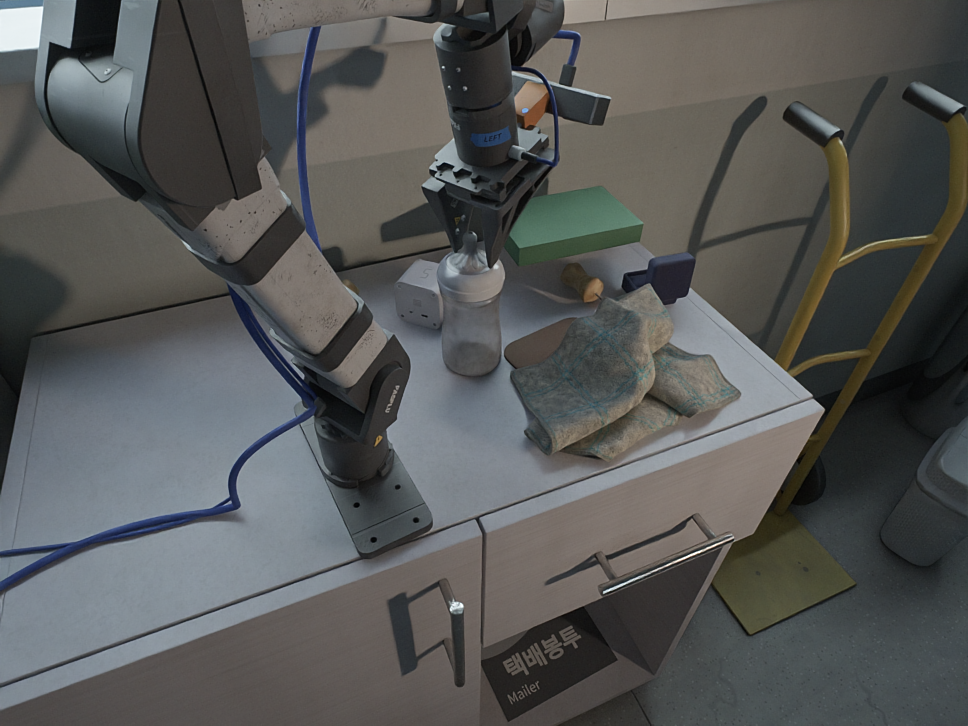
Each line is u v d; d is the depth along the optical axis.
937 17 0.978
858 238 1.288
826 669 1.264
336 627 0.539
